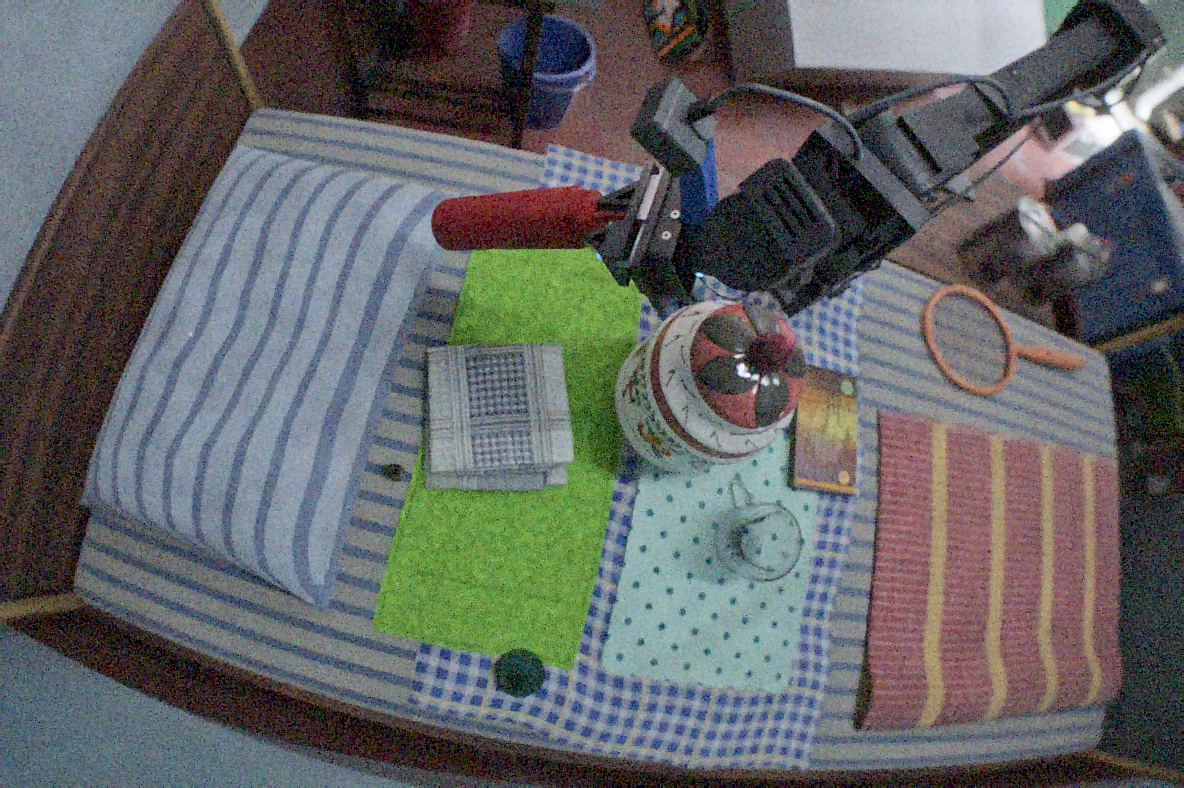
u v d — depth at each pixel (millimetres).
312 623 597
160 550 614
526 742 571
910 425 671
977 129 256
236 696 623
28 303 480
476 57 1494
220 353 594
